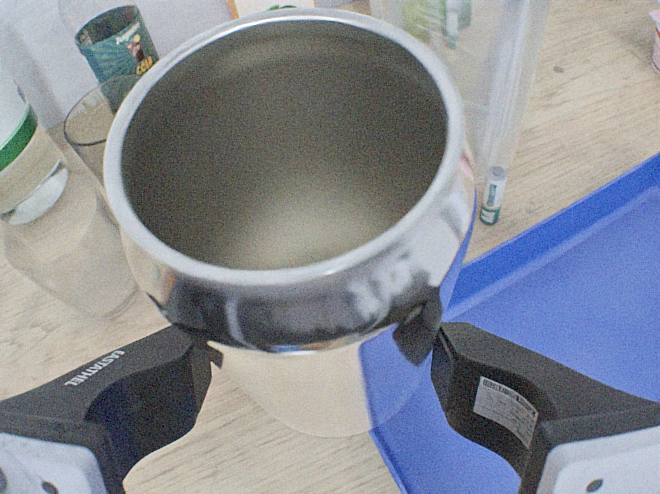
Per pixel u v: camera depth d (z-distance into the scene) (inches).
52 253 15.50
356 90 4.29
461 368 4.37
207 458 10.99
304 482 10.40
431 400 10.97
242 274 2.40
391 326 2.85
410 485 9.86
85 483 2.19
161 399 4.19
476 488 9.66
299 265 7.32
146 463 11.07
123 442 3.88
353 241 6.80
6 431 2.33
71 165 18.03
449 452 10.22
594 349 10.94
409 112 4.11
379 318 2.76
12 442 2.25
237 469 10.76
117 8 15.14
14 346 13.56
